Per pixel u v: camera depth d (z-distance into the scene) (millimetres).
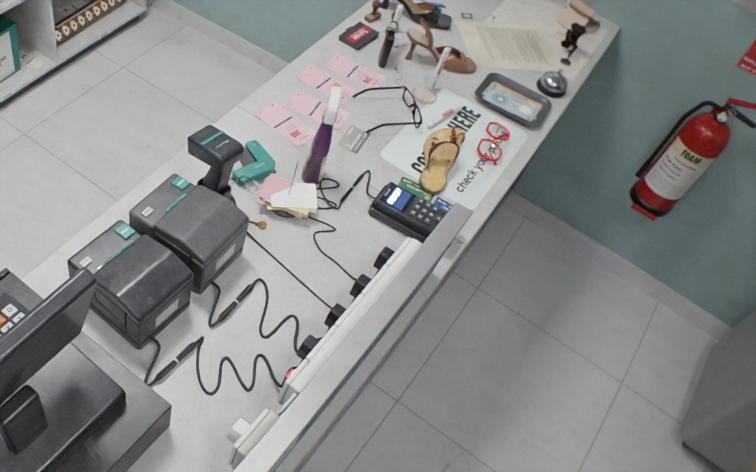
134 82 3111
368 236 1468
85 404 1075
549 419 2201
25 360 866
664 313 2460
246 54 3230
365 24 1918
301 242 1453
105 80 3114
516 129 1685
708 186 2096
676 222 2256
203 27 3311
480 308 2453
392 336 1325
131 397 1130
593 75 2160
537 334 2394
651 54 1981
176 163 1575
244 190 1533
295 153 1605
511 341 2375
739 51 1786
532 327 2411
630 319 2441
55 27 3064
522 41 1907
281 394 1116
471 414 2209
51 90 3065
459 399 2240
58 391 1082
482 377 2289
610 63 2094
